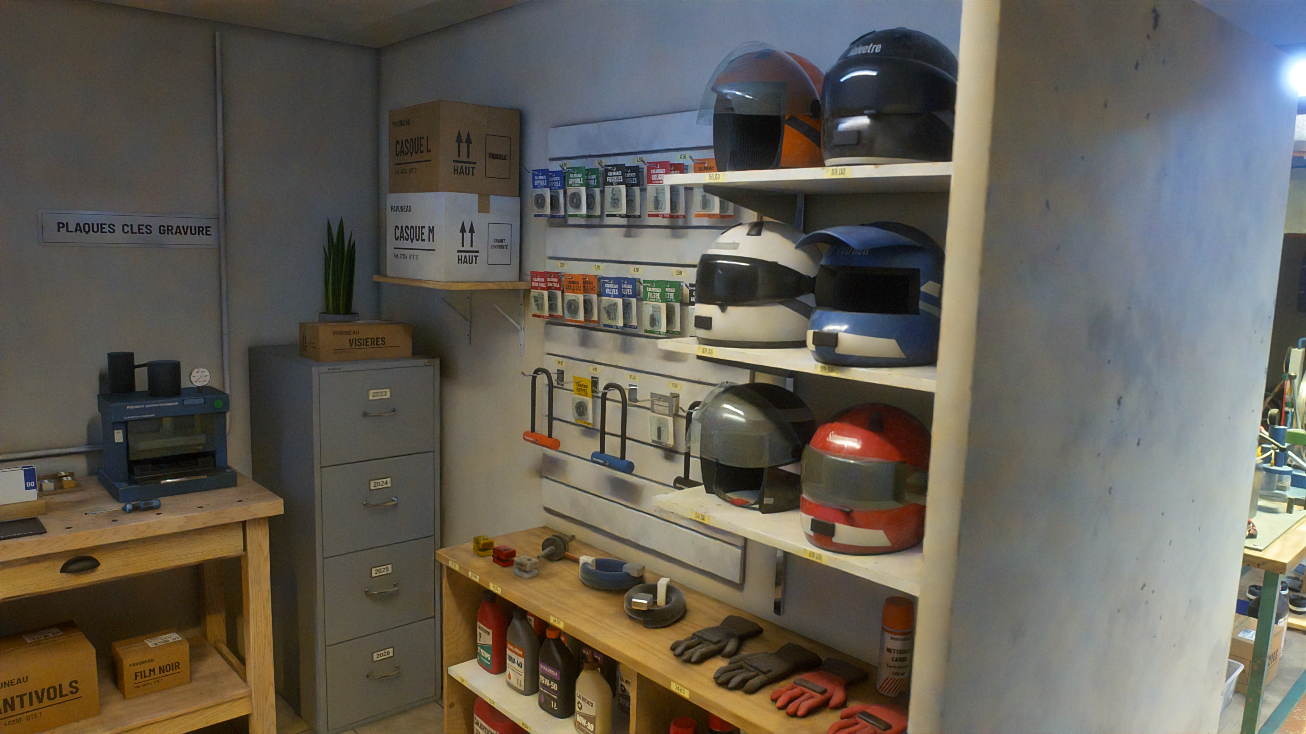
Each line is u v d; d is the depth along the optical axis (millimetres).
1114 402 1049
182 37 3093
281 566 3277
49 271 2913
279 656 3369
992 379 863
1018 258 866
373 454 3114
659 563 2536
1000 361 869
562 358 2774
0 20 2734
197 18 3118
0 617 2931
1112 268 1002
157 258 3131
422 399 3217
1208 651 1402
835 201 2012
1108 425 1047
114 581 3160
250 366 3374
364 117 3577
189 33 3107
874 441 1640
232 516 2782
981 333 840
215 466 3031
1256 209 1286
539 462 2938
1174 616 1278
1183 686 1347
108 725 2690
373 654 3204
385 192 3612
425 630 3342
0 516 2552
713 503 1955
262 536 2899
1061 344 945
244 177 3296
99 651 3152
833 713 1801
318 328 3022
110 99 2969
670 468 2445
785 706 1824
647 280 2327
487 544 2630
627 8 2476
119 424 2811
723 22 2220
